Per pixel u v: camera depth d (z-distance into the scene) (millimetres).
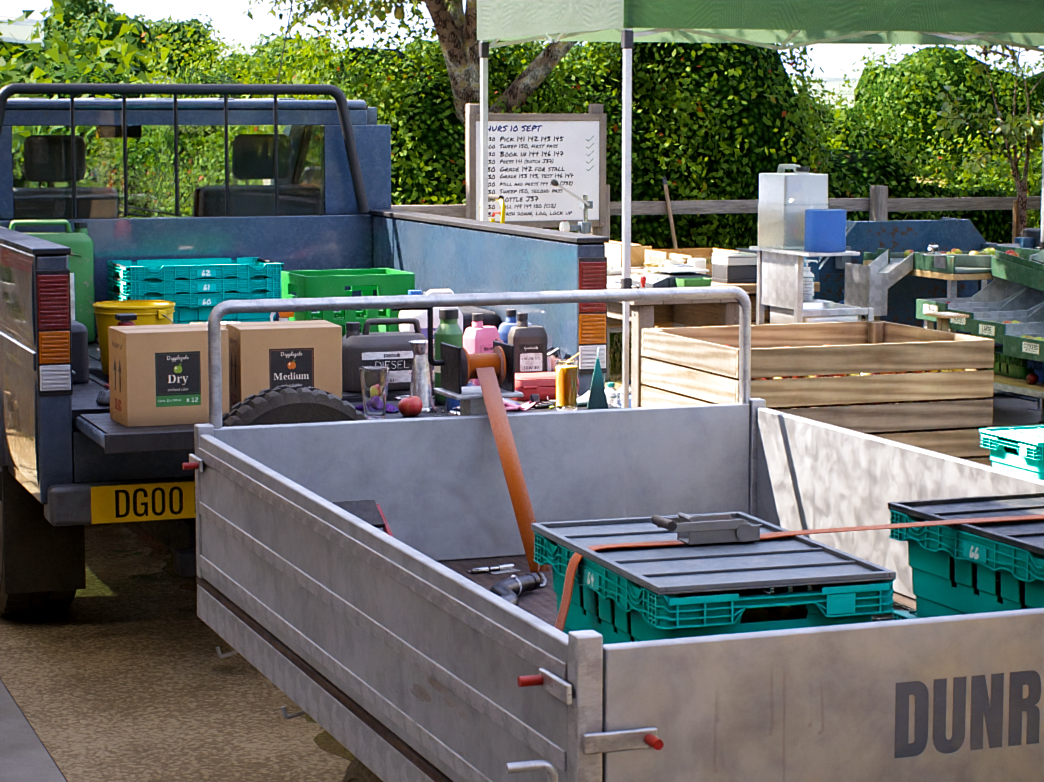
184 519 7344
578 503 6074
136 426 6778
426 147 15302
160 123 9374
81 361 7764
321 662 4717
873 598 3724
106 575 8904
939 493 5344
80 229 9066
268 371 6892
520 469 5850
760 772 3537
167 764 6332
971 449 10171
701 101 15918
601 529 4145
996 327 12137
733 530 3995
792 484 6030
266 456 5777
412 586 4131
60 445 7057
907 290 14182
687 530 3962
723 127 16021
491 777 3795
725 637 3496
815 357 9865
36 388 7041
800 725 3552
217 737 6599
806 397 9871
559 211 14769
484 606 3793
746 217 16070
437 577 4014
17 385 7361
